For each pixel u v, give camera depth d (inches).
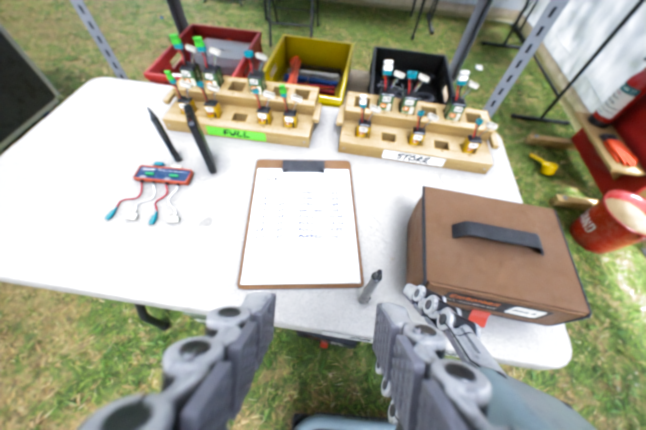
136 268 19.01
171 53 39.49
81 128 26.63
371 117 26.64
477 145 24.73
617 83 69.42
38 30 94.30
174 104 27.28
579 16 84.87
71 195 22.15
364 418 33.29
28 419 36.17
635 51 66.10
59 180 22.94
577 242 56.44
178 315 44.49
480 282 15.14
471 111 27.46
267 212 22.02
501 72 95.10
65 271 18.63
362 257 20.42
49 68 81.83
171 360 2.63
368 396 39.64
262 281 18.78
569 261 16.19
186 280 18.72
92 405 37.36
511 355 17.15
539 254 16.35
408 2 119.93
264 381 39.99
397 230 21.94
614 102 56.77
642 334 46.77
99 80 31.24
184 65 26.42
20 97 59.13
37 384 38.34
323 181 24.21
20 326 42.34
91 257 19.29
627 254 55.72
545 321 16.22
